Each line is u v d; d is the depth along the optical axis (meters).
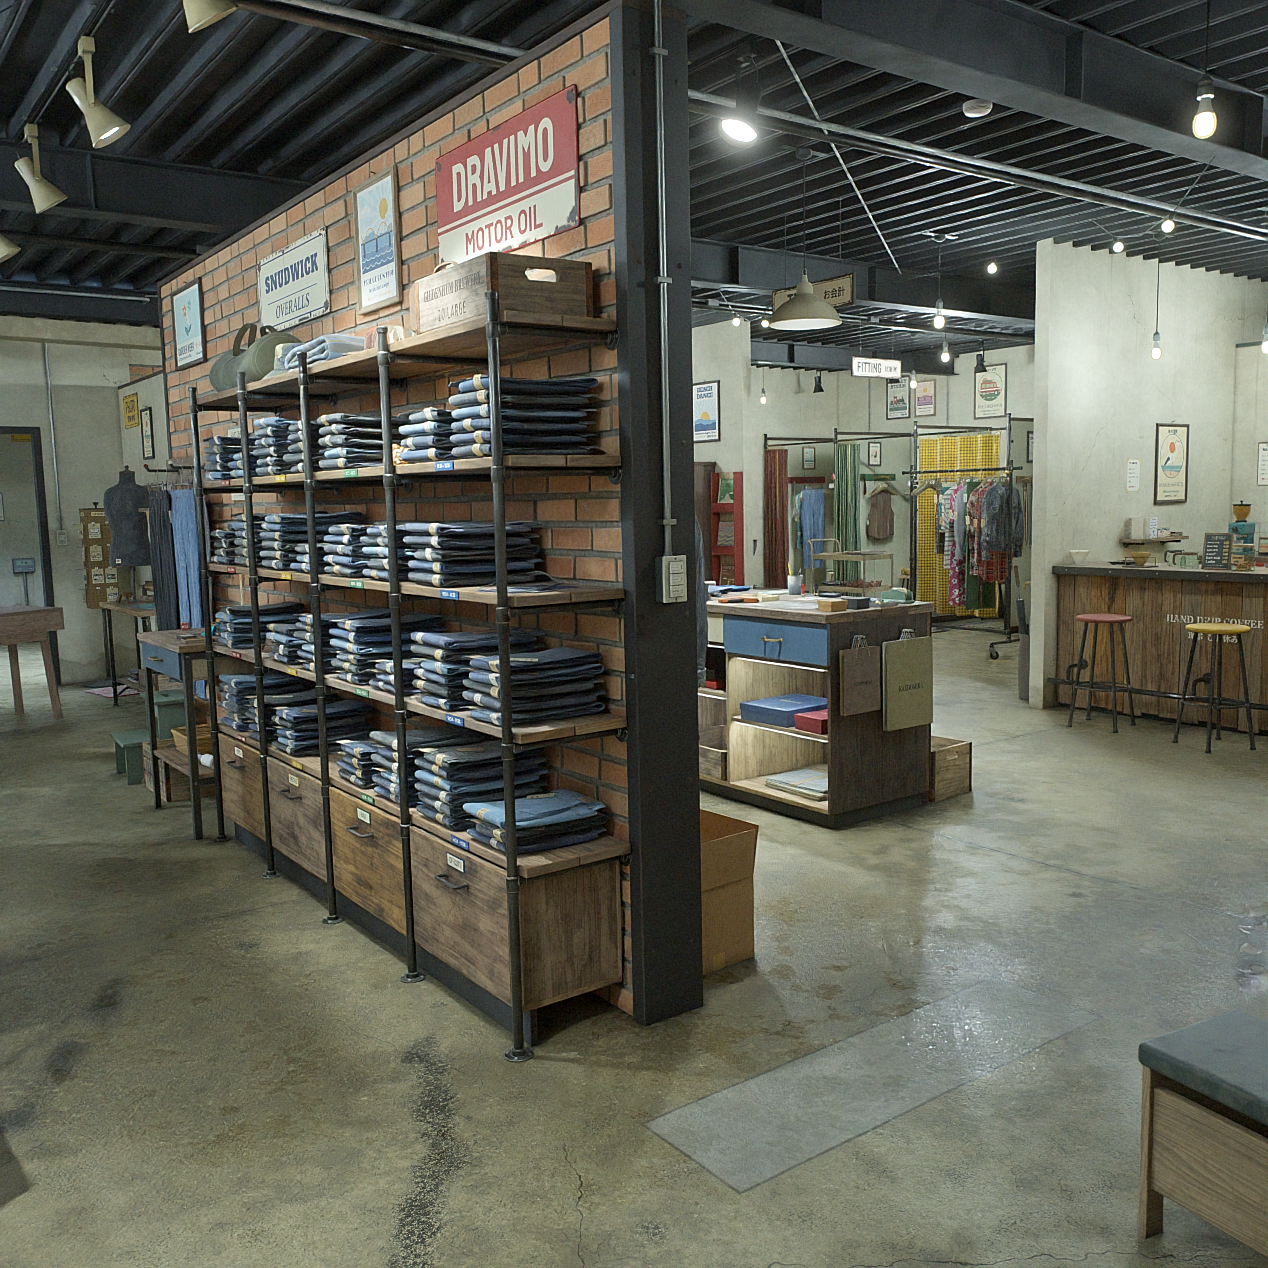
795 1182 2.396
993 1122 2.605
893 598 5.159
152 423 8.845
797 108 4.704
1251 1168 1.992
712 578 10.477
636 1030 3.096
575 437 2.998
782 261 7.242
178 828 5.158
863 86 4.423
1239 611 6.522
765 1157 2.488
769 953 3.595
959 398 13.071
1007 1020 3.103
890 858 4.498
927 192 5.930
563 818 3.050
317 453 4.157
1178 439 8.148
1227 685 6.613
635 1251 2.188
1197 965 3.429
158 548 6.167
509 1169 2.466
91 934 3.892
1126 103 4.071
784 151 5.091
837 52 3.312
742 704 5.263
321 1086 2.838
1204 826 4.821
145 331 7.972
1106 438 7.645
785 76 4.209
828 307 5.053
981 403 12.829
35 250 6.671
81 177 4.893
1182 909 3.884
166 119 4.706
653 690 3.040
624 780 3.103
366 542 3.526
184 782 5.652
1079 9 3.695
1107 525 7.732
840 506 12.894
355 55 3.887
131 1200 2.388
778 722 5.095
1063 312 7.261
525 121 3.197
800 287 5.118
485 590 3.031
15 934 3.909
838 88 4.314
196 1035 3.128
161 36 3.695
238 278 5.219
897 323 10.115
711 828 3.701
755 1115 2.658
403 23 3.527
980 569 9.713
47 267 7.241
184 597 5.824
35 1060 3.007
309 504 3.794
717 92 4.494
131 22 3.761
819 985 3.352
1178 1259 2.129
